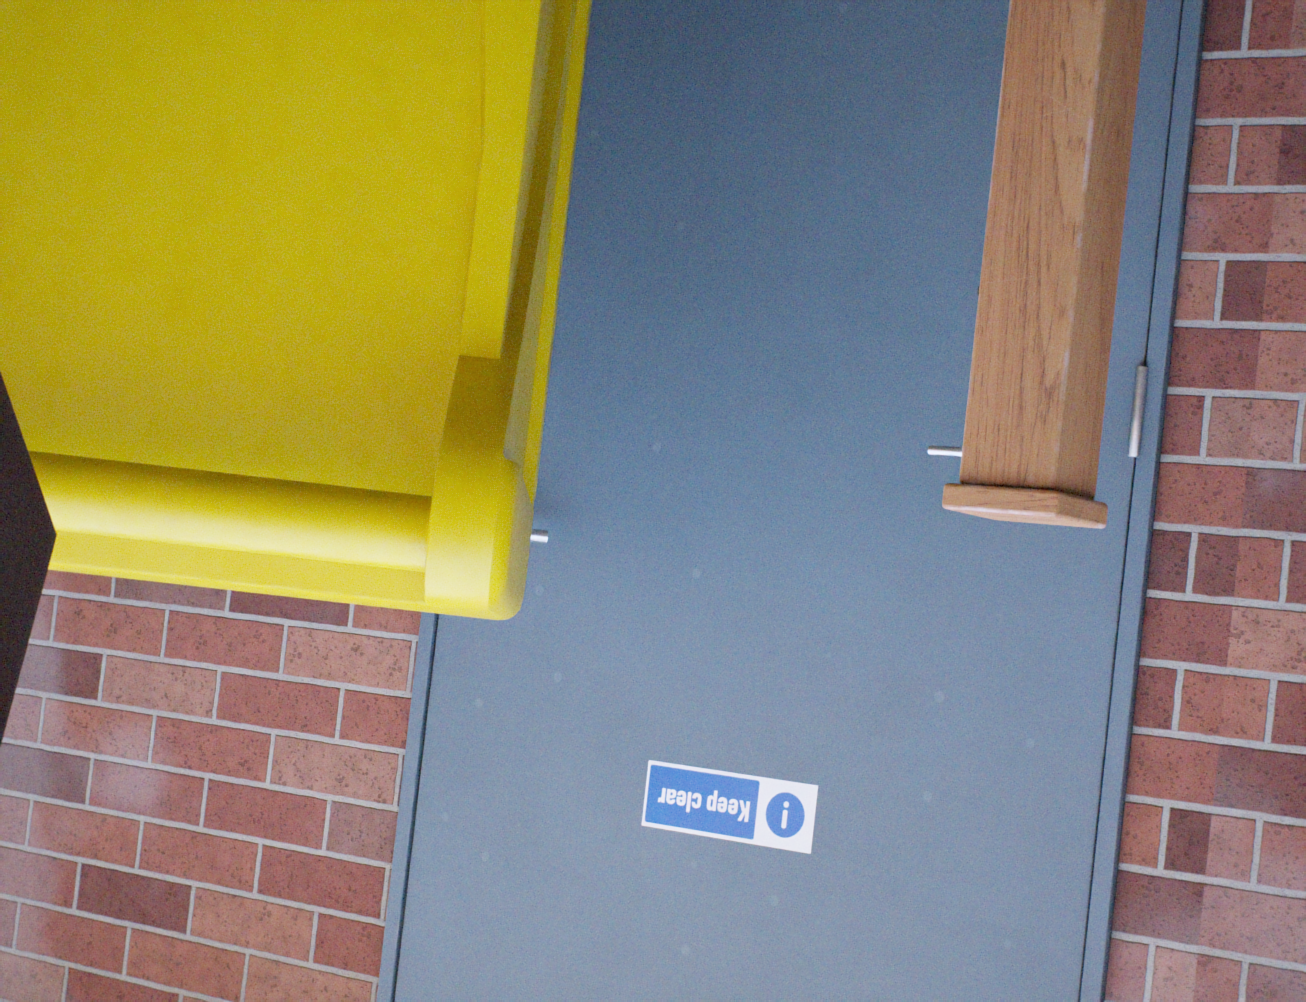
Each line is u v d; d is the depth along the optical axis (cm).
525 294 244.1
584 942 310.1
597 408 316.8
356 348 236.5
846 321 298.3
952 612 287.0
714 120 311.4
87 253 236.3
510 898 316.8
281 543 223.8
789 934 294.5
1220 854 267.9
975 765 283.6
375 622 334.1
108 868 356.3
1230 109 275.4
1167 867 270.9
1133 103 191.3
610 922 308.3
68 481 222.8
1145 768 273.4
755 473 303.2
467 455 222.6
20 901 365.2
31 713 367.7
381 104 238.0
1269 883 264.7
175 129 237.3
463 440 223.6
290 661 341.5
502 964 316.5
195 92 237.5
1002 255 188.2
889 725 290.0
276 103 237.7
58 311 235.9
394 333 236.7
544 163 259.3
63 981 358.9
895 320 294.7
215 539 224.0
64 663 365.0
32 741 367.1
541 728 316.7
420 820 325.8
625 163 318.2
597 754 311.7
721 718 302.4
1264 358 270.6
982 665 284.3
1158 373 275.8
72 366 235.7
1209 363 273.9
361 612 335.6
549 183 262.3
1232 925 266.4
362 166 237.6
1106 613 276.8
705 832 302.0
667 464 310.2
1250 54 274.8
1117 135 189.2
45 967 361.2
